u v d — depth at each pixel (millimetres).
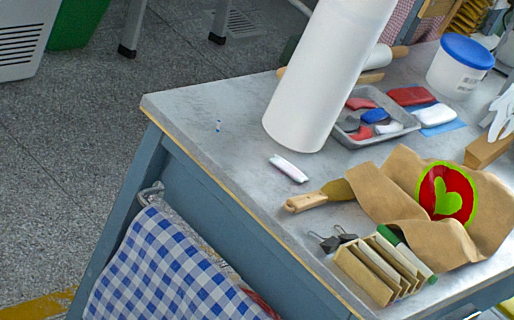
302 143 2180
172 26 4192
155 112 2141
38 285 2870
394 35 2873
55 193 3181
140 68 3876
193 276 2053
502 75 2845
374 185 2127
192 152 2096
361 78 2497
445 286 2029
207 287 2037
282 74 2332
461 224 2164
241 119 2215
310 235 1997
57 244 3018
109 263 2190
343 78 2116
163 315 2120
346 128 2314
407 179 2198
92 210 3184
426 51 2787
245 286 2749
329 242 1973
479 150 2396
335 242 1979
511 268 2167
